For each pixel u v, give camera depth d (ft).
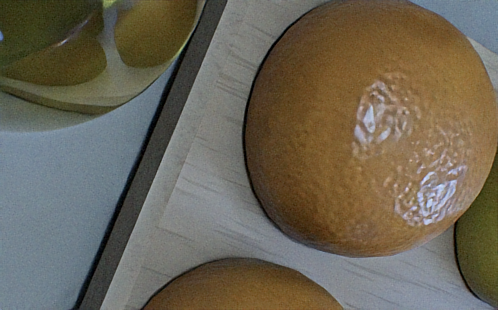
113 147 1.040
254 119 1.033
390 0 1.058
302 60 1.013
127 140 1.047
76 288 1.042
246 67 1.041
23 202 0.999
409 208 1.026
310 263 1.120
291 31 1.046
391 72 0.998
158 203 1.018
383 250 1.061
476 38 1.271
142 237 1.016
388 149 0.998
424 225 1.047
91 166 1.031
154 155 1.032
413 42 1.015
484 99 1.057
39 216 1.010
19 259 1.006
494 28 1.284
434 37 1.030
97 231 1.045
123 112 1.040
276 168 1.021
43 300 1.026
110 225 1.051
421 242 1.078
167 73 1.059
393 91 0.996
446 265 1.225
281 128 1.010
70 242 1.031
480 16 1.269
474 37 1.269
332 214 1.020
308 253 1.116
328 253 1.131
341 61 1.001
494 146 1.081
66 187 1.020
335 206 1.014
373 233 1.034
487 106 1.060
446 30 1.050
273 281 1.014
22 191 0.997
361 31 1.014
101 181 1.039
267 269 1.033
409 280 1.198
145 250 1.014
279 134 1.012
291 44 1.031
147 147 1.043
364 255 1.071
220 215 1.051
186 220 1.031
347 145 0.991
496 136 1.082
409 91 1.002
